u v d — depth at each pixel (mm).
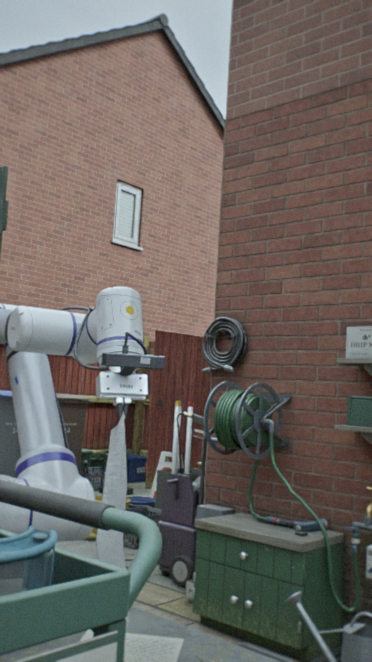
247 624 2947
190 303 11739
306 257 3389
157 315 11104
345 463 3117
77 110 9904
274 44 3683
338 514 3112
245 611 2962
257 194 3646
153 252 11062
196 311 11857
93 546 4632
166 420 7435
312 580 2847
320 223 3356
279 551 2880
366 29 3303
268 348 3482
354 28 3350
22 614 537
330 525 3135
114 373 1375
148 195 11000
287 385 3378
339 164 3321
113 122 10444
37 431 1745
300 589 2792
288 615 2816
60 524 1604
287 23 3638
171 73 11484
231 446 3220
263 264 3565
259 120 3694
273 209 3562
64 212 9684
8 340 1458
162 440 7386
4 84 8965
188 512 3890
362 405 2945
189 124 11814
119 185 10559
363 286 3157
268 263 3544
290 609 2813
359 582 2891
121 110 10578
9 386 7488
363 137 3250
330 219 3319
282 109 3597
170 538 3933
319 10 3506
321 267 3322
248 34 3818
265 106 3676
